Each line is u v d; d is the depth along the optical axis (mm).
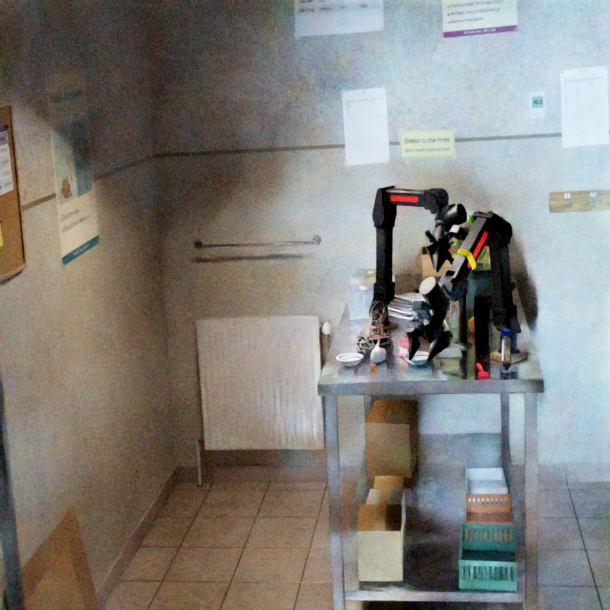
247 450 5209
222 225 5014
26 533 3418
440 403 5023
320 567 4330
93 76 4162
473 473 4393
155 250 4997
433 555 3792
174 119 4953
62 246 3787
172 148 4980
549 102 4695
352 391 3387
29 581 3398
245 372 5059
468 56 4708
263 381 5065
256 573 4315
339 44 4779
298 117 4868
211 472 5248
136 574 4373
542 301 4863
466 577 3538
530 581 3441
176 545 4609
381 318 3773
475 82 4725
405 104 4787
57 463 3699
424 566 3717
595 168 4719
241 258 5031
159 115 4960
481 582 3531
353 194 4897
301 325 4978
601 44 4618
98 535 4113
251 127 4908
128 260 4570
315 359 5002
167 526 4801
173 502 5057
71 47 3922
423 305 3193
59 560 3624
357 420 5098
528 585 3444
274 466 5194
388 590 3570
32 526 3468
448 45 4712
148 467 4811
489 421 5005
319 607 4021
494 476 4388
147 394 4818
